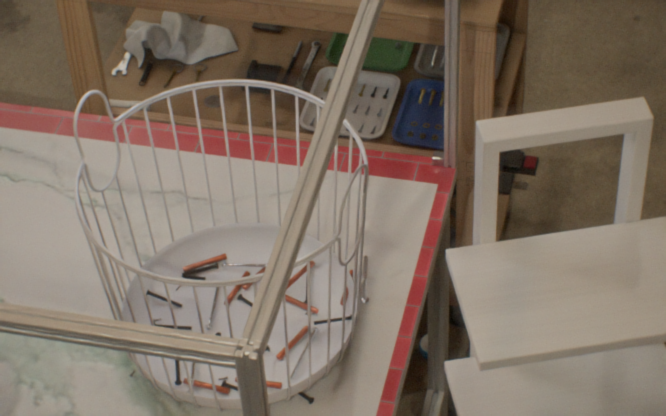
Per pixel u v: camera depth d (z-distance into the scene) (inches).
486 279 77.10
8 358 93.34
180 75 127.72
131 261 98.49
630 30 160.51
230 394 90.40
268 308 56.34
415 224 99.73
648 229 79.02
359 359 92.16
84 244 99.71
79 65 121.23
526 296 76.21
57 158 105.48
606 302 75.73
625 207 79.07
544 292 76.35
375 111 123.45
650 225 79.21
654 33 160.01
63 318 56.47
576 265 77.51
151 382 91.60
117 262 81.04
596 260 77.69
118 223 100.91
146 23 131.50
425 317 134.51
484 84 112.59
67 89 157.69
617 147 148.38
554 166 146.92
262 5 112.58
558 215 142.41
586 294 76.14
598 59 157.51
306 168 61.38
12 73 159.82
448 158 102.73
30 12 166.82
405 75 126.54
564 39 159.94
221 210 101.34
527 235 140.81
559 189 144.75
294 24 113.08
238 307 95.10
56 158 105.48
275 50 129.46
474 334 74.66
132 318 84.70
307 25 112.84
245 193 102.36
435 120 122.42
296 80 126.67
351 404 89.85
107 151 105.76
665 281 76.52
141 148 105.82
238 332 93.69
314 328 93.00
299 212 59.72
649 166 146.39
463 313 75.99
